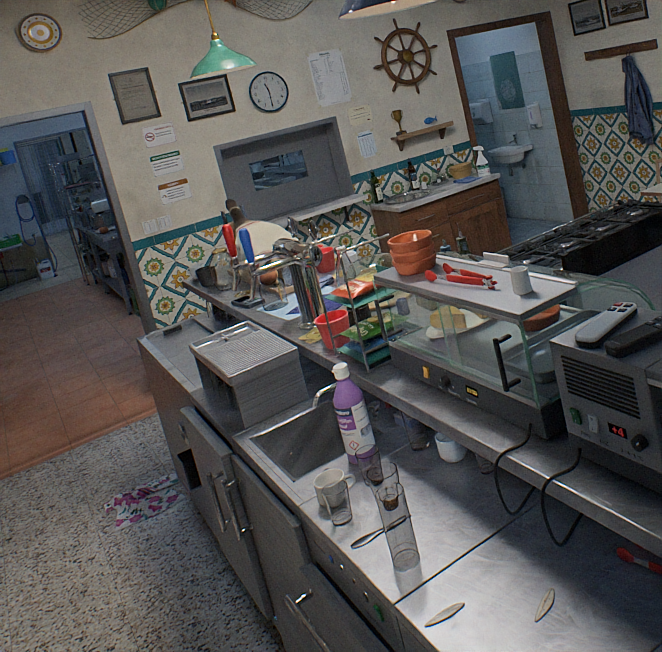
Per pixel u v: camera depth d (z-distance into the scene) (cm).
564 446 141.3
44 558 330.2
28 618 290.1
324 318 227.3
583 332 128.4
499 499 159.5
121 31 458.8
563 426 145.3
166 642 259.6
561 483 129.8
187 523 333.1
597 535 141.3
